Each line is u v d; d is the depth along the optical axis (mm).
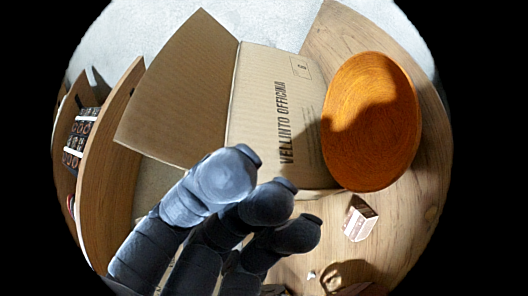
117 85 268
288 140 177
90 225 152
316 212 234
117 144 305
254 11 298
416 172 82
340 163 150
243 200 55
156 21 281
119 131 79
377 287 61
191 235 64
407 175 93
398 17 158
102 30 205
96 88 424
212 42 180
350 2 219
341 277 132
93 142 201
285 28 338
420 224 58
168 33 328
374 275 84
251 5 283
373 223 119
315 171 168
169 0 233
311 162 172
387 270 70
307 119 197
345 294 79
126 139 83
